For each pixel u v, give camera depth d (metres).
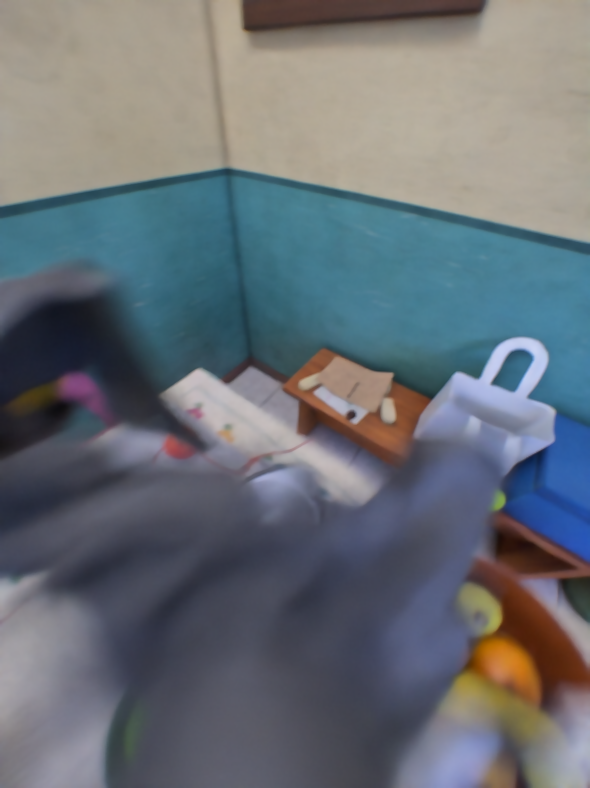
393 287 0.850
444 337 0.849
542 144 0.495
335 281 0.969
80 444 0.058
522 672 0.265
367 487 0.467
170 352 1.155
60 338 0.103
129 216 0.775
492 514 0.062
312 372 1.091
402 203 0.693
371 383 1.041
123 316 0.116
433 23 0.484
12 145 0.538
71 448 0.056
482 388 0.750
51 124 0.566
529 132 0.495
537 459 0.683
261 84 0.718
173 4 0.624
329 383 1.031
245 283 1.289
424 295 0.806
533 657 0.301
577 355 0.664
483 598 0.304
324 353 1.174
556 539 0.678
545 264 0.597
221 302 1.259
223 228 1.062
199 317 1.193
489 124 0.520
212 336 1.325
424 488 0.059
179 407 0.150
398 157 0.639
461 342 0.825
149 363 0.135
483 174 0.569
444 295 0.771
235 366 1.626
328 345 1.203
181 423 0.155
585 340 0.636
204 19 0.686
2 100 0.500
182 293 1.057
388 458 1.150
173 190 0.838
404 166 0.643
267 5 0.590
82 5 0.519
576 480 0.612
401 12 0.483
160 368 1.154
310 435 1.401
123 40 0.589
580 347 0.650
